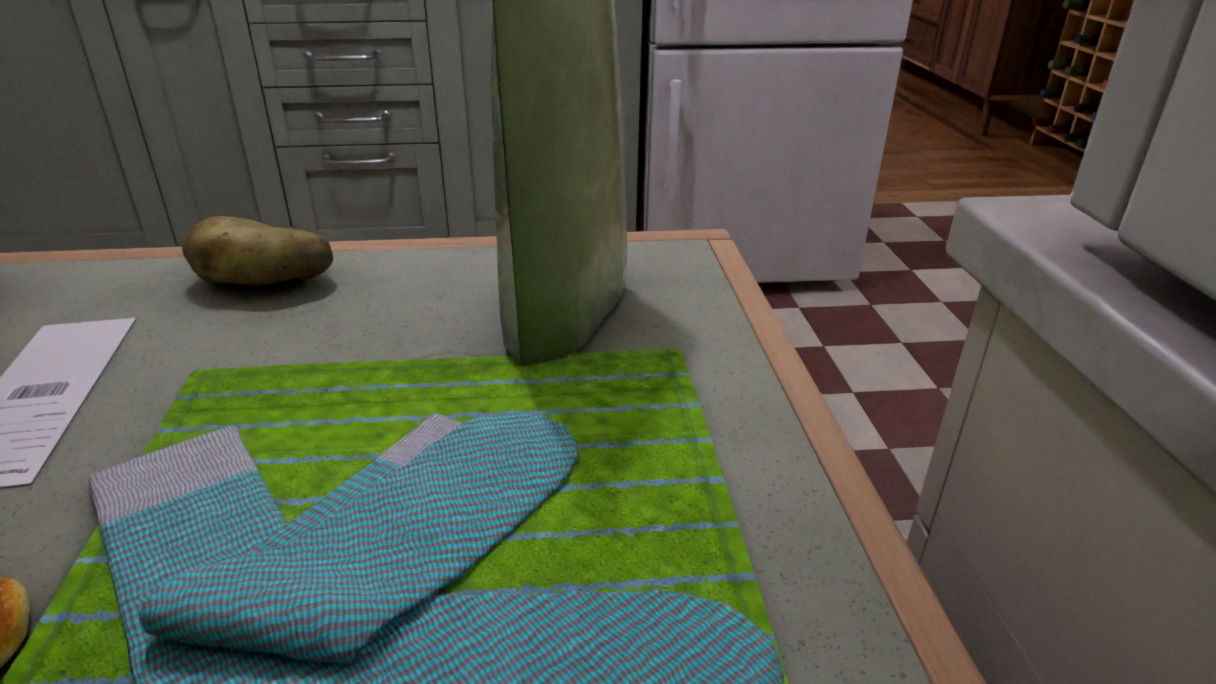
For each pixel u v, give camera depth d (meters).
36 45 1.740
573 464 0.389
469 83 1.865
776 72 1.841
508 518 0.354
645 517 0.360
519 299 0.446
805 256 2.104
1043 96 3.191
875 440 1.617
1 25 1.713
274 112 1.854
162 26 1.743
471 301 0.548
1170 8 0.256
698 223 2.027
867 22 1.798
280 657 0.291
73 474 0.390
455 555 0.333
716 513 0.362
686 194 1.982
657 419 0.424
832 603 0.322
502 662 0.289
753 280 0.576
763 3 1.757
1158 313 0.266
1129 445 0.269
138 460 0.388
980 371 0.359
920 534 0.427
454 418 0.424
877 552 0.346
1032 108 3.746
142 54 1.762
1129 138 0.277
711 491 0.375
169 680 0.282
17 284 0.570
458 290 0.562
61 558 0.342
